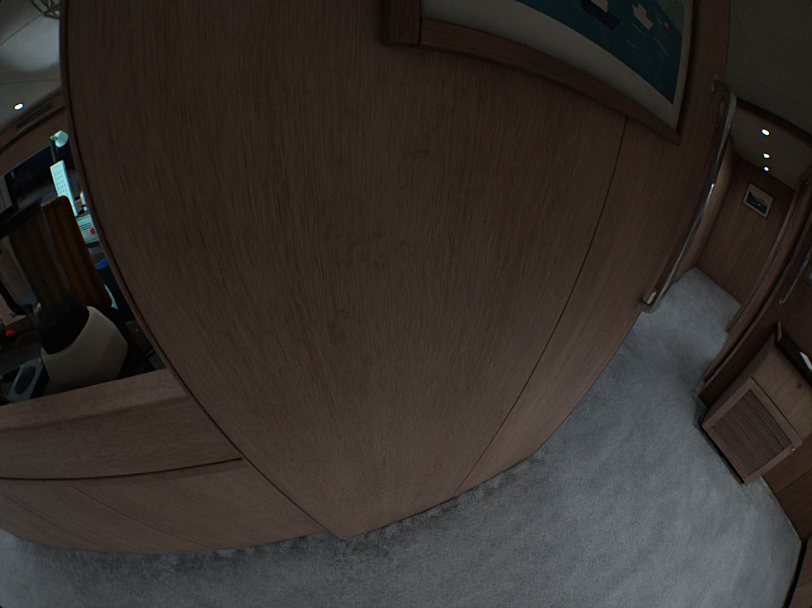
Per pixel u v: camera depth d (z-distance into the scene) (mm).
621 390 1483
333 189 173
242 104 119
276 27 99
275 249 180
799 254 577
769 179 1576
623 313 577
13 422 136
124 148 97
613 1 125
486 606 682
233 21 86
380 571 804
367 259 216
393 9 103
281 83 121
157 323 166
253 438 289
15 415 145
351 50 123
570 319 437
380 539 908
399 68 140
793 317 655
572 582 705
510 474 1138
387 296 246
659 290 518
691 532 704
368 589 742
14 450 144
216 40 89
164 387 266
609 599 597
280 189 159
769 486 646
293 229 178
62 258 376
